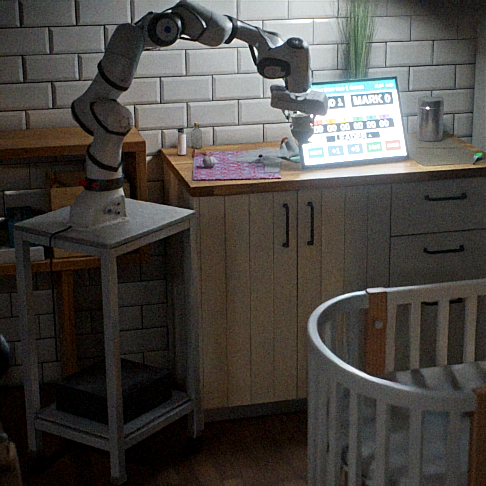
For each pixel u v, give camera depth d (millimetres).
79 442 4595
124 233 4012
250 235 4523
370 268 4702
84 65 4755
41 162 4820
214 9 4836
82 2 4685
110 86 4045
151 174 4956
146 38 4063
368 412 3290
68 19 4688
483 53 5132
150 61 4823
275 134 5056
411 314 3544
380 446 2948
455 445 2888
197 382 4438
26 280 4141
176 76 4875
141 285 5079
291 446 4582
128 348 5142
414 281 4772
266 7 4893
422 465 3015
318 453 3178
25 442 4591
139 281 5076
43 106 4756
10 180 4801
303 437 4652
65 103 4776
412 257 4740
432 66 5171
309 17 4958
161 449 4549
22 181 4815
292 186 4499
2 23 4623
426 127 5057
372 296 3480
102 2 4706
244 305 4597
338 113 4677
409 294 3517
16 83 4706
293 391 4760
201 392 4649
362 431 3185
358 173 4588
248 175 4528
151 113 4884
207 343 4598
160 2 4768
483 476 2924
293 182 4496
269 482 4325
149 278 5081
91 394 4223
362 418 2995
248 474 4378
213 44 4153
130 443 4170
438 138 5079
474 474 2915
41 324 5006
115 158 4077
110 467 4416
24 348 4217
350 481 3047
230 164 4677
